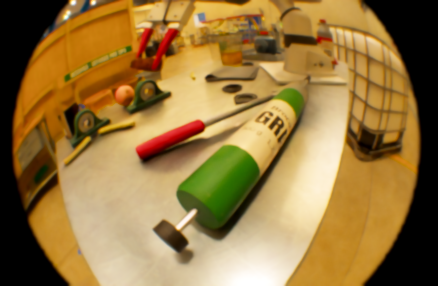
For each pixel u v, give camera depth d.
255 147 0.192
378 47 0.686
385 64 0.704
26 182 1.332
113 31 2.229
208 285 0.120
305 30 0.462
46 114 1.715
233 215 0.184
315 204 0.174
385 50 0.659
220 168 0.166
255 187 0.212
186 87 0.586
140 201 0.213
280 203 0.186
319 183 0.196
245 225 0.172
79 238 0.156
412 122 1.480
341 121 0.302
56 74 1.667
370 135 1.138
